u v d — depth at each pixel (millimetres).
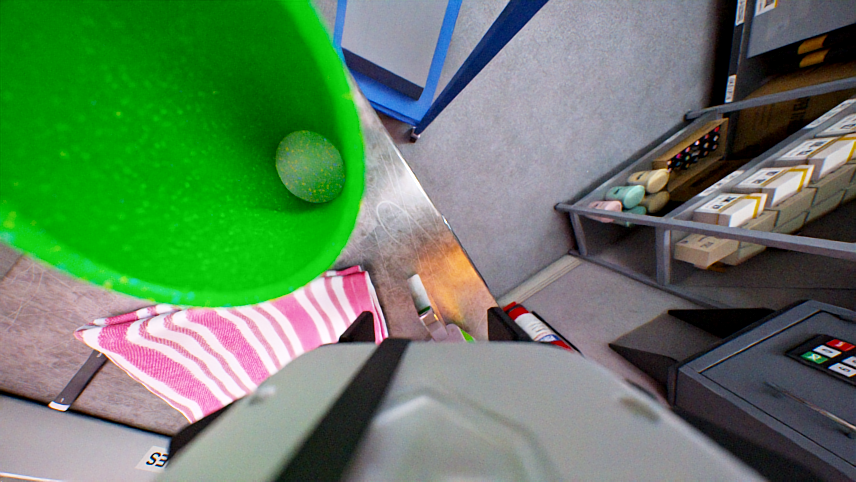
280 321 165
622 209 1068
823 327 462
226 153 88
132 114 57
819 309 481
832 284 662
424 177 990
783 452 428
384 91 647
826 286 666
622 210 1065
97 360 159
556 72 889
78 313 147
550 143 1020
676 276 876
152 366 155
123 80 52
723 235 609
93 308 147
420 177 987
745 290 767
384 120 861
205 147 79
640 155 1132
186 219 67
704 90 1033
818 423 393
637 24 862
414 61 552
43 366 160
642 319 888
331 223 72
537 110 943
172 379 168
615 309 976
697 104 1059
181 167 71
